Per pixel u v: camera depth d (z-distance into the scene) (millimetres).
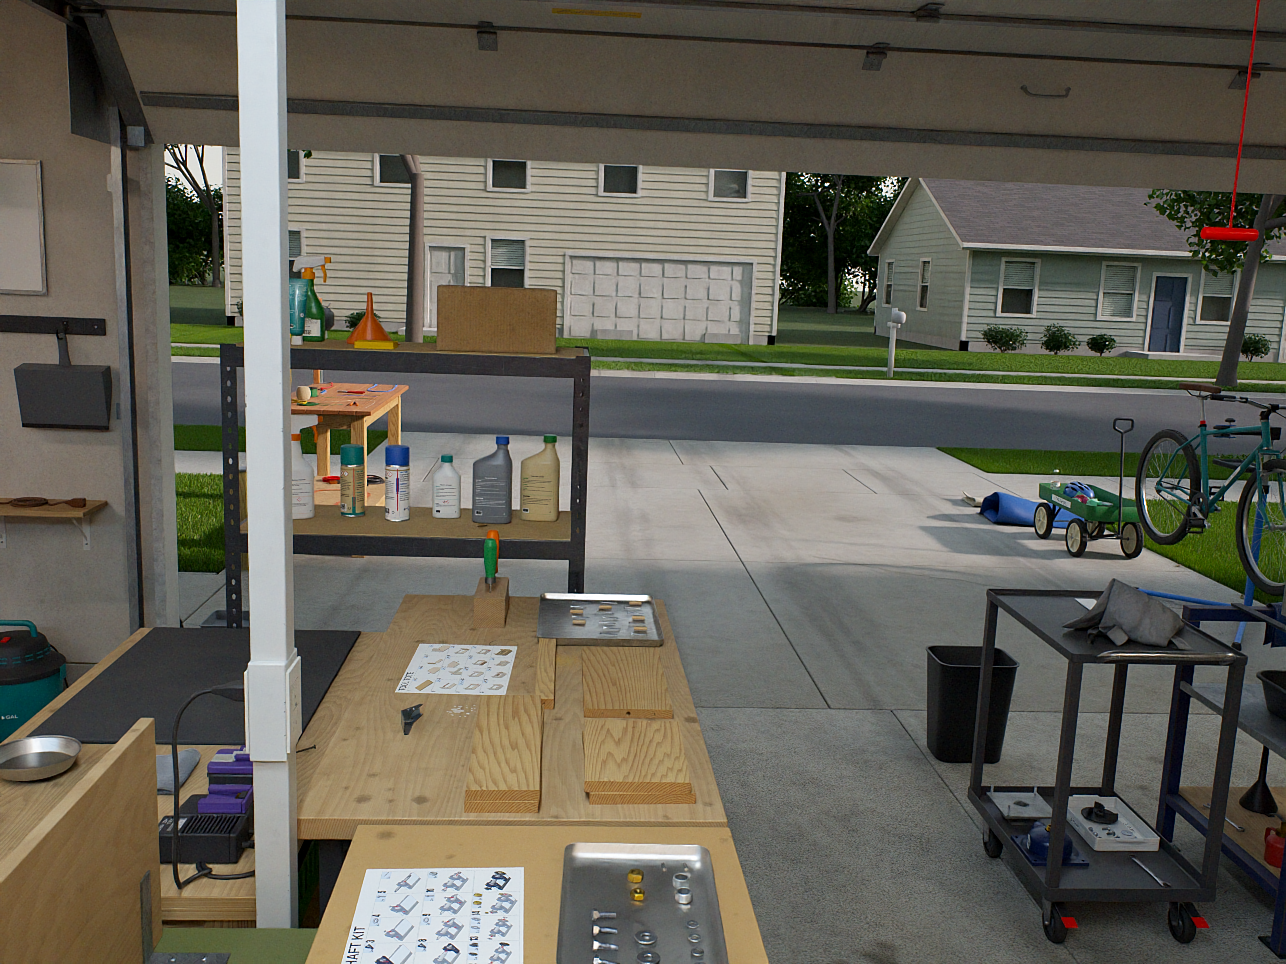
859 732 4497
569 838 1672
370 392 7697
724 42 3690
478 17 3504
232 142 4011
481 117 3912
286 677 1561
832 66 3773
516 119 3921
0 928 1105
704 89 3845
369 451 10751
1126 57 3720
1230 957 3056
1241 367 29752
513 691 2250
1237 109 3943
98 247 4099
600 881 1551
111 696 2387
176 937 1565
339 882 1529
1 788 1980
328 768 1874
